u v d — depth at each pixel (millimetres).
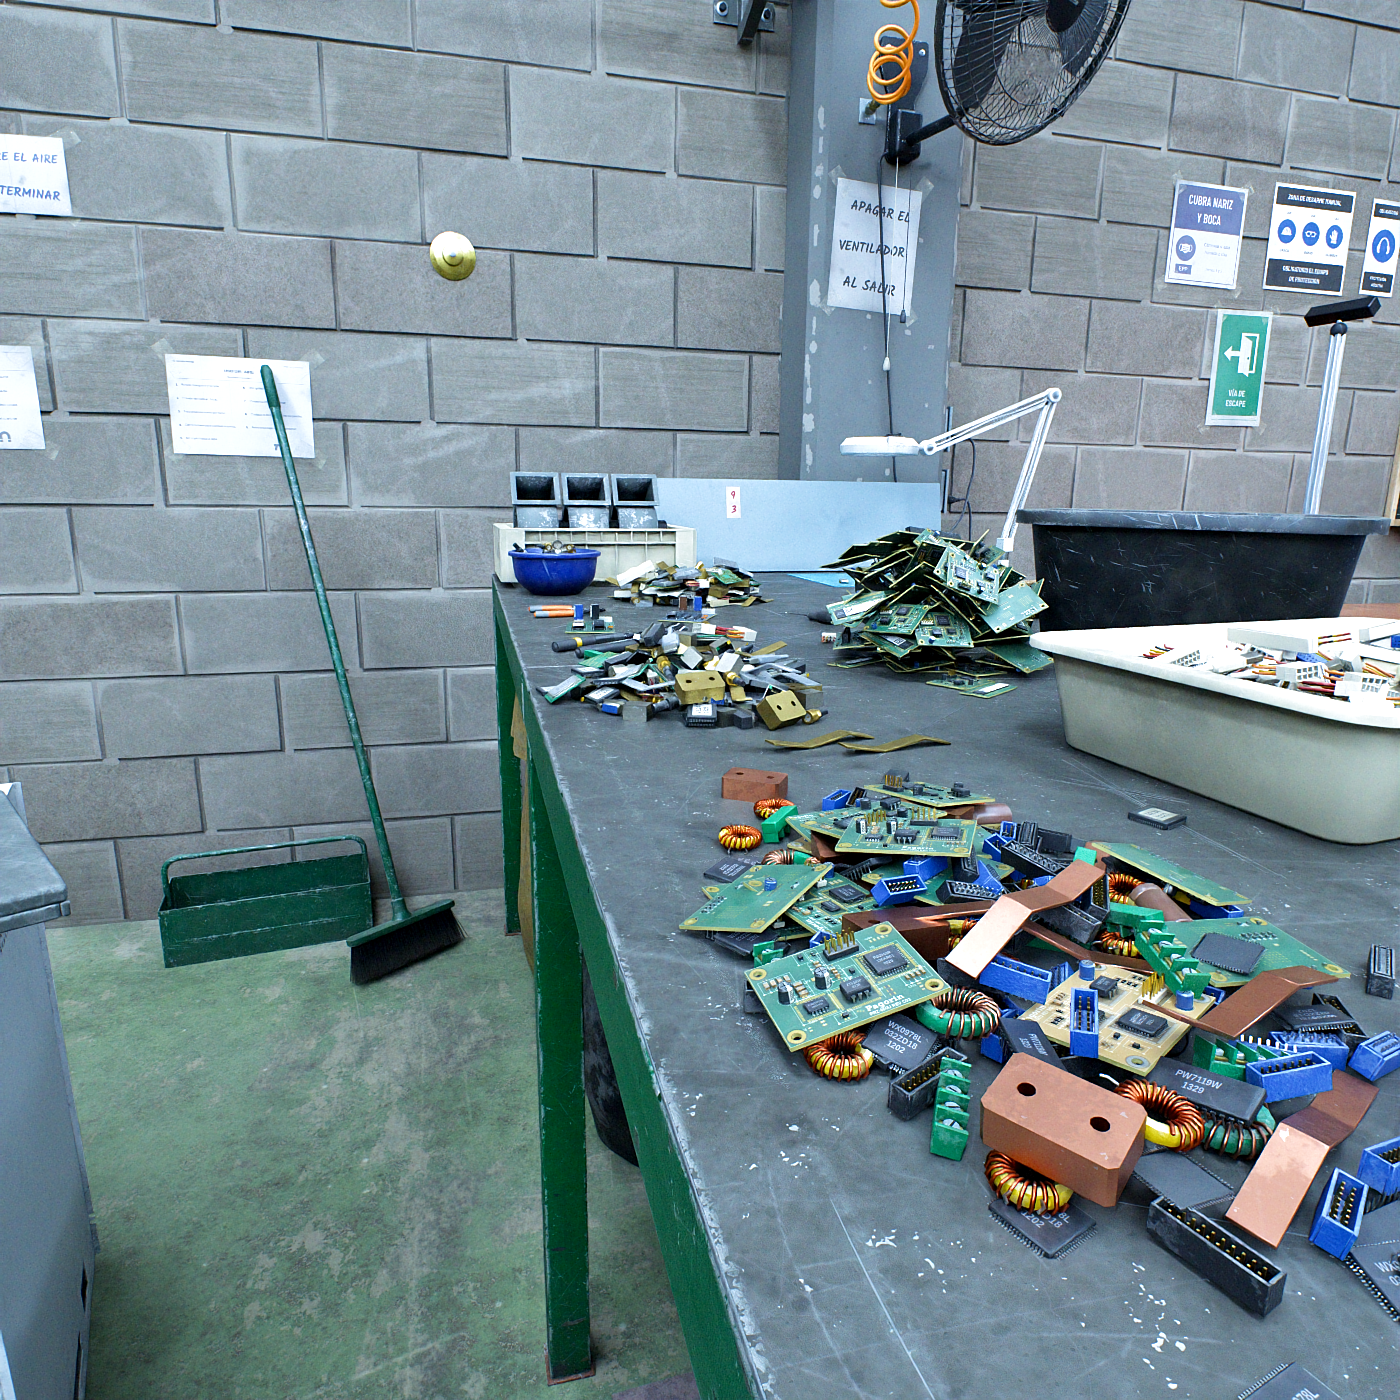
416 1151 1489
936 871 410
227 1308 1194
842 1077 296
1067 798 582
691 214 2219
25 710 2092
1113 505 2702
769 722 736
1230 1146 262
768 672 910
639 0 2086
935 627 936
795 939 393
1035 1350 204
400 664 2283
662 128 2160
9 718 2087
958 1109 270
